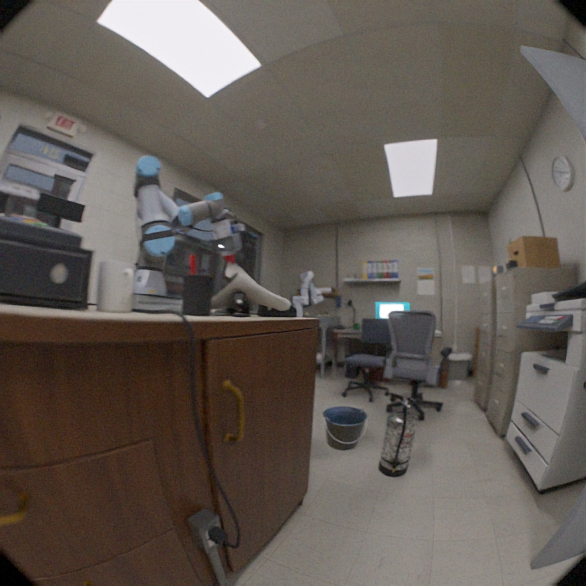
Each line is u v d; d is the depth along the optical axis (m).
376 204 3.244
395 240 3.519
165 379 0.318
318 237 4.215
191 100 1.355
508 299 1.229
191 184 2.526
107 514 0.155
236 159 2.291
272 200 3.345
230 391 0.430
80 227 1.386
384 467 0.983
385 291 3.532
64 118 0.929
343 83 1.232
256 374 0.511
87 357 0.207
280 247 4.525
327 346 3.913
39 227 0.205
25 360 0.128
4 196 0.193
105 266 0.323
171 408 0.320
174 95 1.259
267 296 0.690
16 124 0.519
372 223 3.735
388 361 1.918
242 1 0.548
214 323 0.400
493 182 1.998
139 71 0.909
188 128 1.699
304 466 0.756
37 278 0.186
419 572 0.289
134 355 0.272
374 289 3.624
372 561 0.404
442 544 0.388
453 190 2.451
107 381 0.228
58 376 0.166
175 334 0.323
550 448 0.414
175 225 0.707
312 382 0.815
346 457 1.200
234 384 0.442
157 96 1.220
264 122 1.687
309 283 3.125
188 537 0.267
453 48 0.657
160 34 0.651
